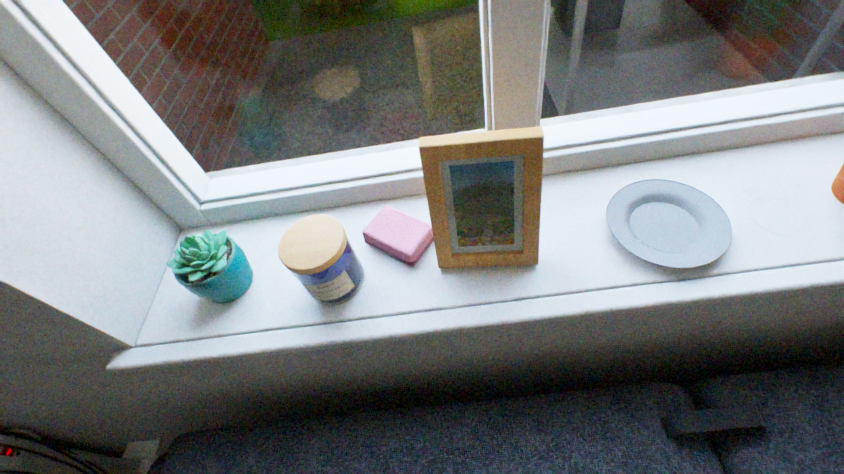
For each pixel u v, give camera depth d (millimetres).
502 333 578
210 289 511
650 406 553
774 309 569
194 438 622
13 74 435
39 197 444
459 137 425
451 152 422
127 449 957
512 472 529
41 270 436
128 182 568
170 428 886
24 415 748
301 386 712
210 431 631
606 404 562
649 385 580
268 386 701
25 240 424
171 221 641
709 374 806
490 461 540
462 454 550
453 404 603
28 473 786
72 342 517
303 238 478
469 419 576
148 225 593
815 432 507
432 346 601
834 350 732
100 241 511
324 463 569
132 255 557
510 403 586
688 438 524
